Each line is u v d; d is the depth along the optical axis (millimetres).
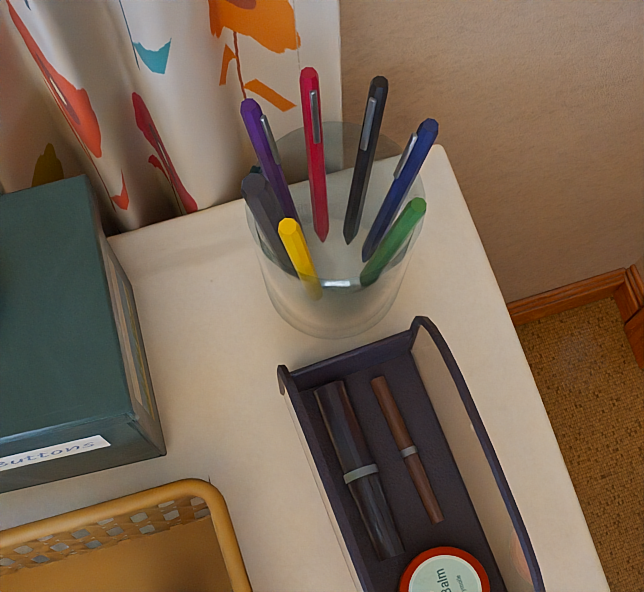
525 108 815
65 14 382
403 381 499
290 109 522
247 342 509
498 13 656
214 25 456
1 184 445
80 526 408
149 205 600
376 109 406
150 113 509
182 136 457
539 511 482
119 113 511
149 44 383
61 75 384
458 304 517
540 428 496
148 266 522
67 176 562
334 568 472
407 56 676
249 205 397
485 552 471
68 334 377
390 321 514
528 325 1513
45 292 382
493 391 502
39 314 379
